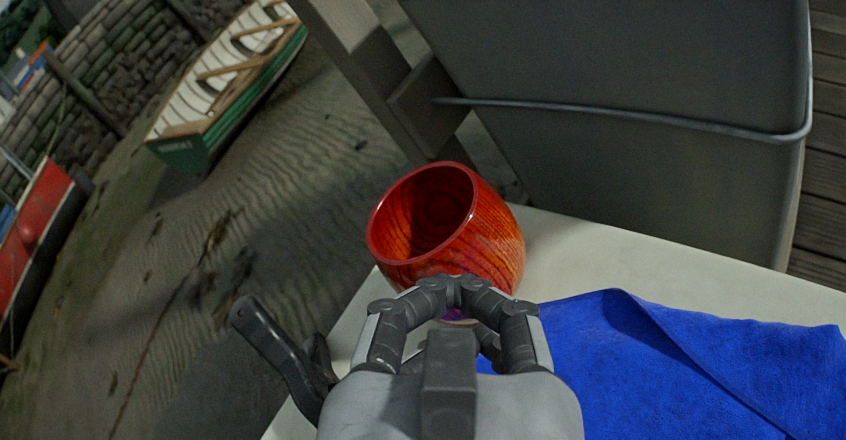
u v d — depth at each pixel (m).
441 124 0.553
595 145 0.442
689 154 0.367
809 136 0.815
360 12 0.447
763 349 0.228
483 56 0.416
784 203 0.342
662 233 0.504
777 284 0.254
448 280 0.238
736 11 0.218
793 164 0.302
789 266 0.713
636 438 0.249
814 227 0.715
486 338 0.258
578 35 0.327
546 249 0.371
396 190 0.344
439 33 0.417
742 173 0.340
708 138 0.335
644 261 0.321
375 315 0.200
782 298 0.248
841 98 0.803
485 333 0.261
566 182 0.536
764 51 0.228
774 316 0.245
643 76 0.324
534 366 0.162
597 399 0.276
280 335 0.335
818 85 0.862
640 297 0.307
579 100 0.397
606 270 0.333
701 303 0.280
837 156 0.756
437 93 0.535
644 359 0.272
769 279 0.260
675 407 0.247
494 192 0.317
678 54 0.283
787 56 0.219
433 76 0.523
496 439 0.121
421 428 0.114
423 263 0.286
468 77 0.459
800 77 0.231
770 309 0.249
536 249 0.376
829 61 0.872
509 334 0.188
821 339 0.201
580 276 0.341
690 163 0.376
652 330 0.285
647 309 0.279
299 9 0.420
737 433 0.214
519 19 0.346
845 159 0.732
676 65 0.293
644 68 0.316
